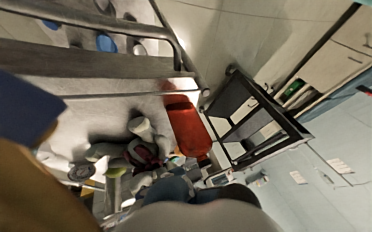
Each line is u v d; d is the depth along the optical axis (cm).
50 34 57.3
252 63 142.2
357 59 134.0
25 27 69.6
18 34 70.8
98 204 192.8
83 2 53.4
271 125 220.4
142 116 32.9
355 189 203.0
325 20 137.3
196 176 244.5
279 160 299.8
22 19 67.7
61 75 20.8
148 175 35.1
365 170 189.0
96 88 23.6
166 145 39.3
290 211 304.8
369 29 127.0
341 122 194.6
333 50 145.5
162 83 27.6
